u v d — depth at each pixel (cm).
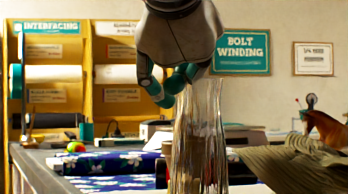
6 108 480.1
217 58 561.8
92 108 531.5
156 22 69.1
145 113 543.5
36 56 519.6
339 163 99.8
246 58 569.1
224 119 564.0
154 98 80.5
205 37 69.9
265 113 574.5
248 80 570.6
